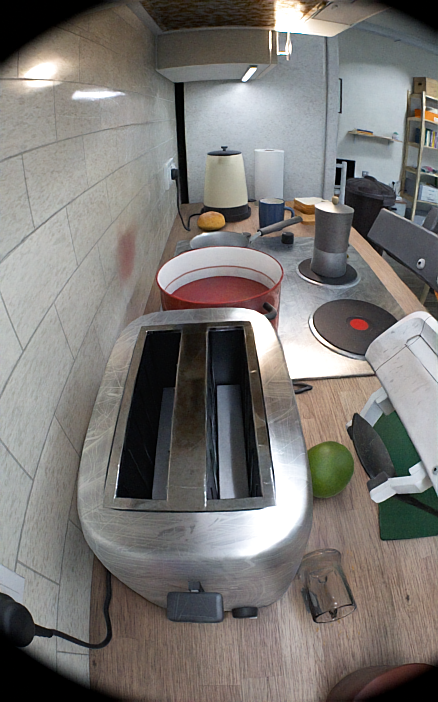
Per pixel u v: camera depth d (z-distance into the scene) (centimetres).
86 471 19.7
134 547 16.0
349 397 50.2
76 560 26.3
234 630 25.0
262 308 50.1
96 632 23.0
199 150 119.5
